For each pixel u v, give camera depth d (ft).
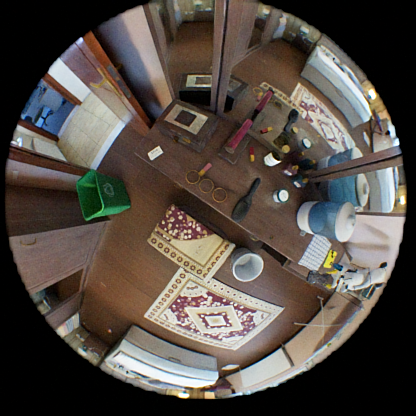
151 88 2.350
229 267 4.327
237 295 4.250
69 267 2.688
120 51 1.217
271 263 4.330
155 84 2.132
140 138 4.492
